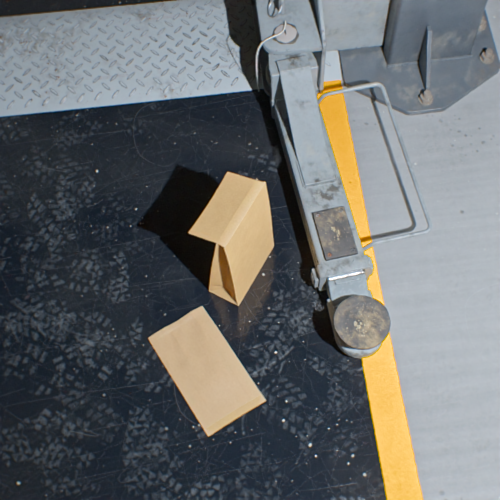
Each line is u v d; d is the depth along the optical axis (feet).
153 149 7.488
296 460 6.344
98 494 6.267
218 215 6.130
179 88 7.723
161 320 6.820
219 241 5.999
